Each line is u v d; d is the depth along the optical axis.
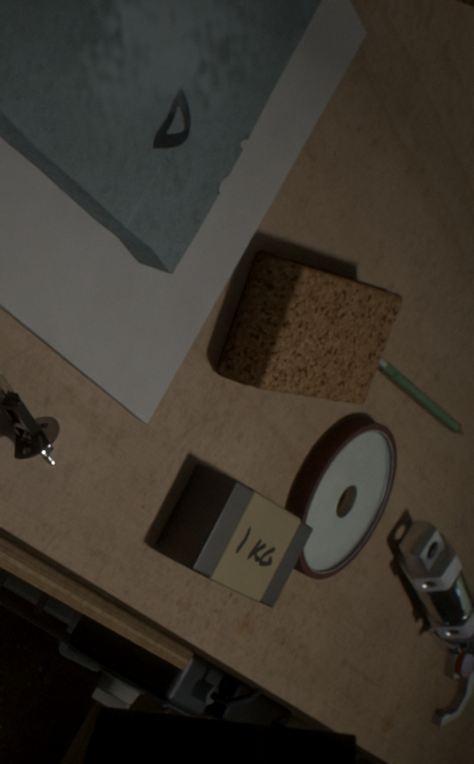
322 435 0.757
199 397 0.653
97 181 0.506
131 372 0.599
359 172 0.681
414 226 0.742
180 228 0.553
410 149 0.708
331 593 0.842
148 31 0.494
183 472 0.668
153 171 0.527
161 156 0.527
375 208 0.705
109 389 0.592
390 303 0.694
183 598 0.714
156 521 0.667
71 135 0.487
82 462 0.605
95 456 0.610
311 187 0.655
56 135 0.481
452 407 0.867
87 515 0.623
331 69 0.622
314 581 0.819
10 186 0.501
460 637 0.941
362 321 0.680
